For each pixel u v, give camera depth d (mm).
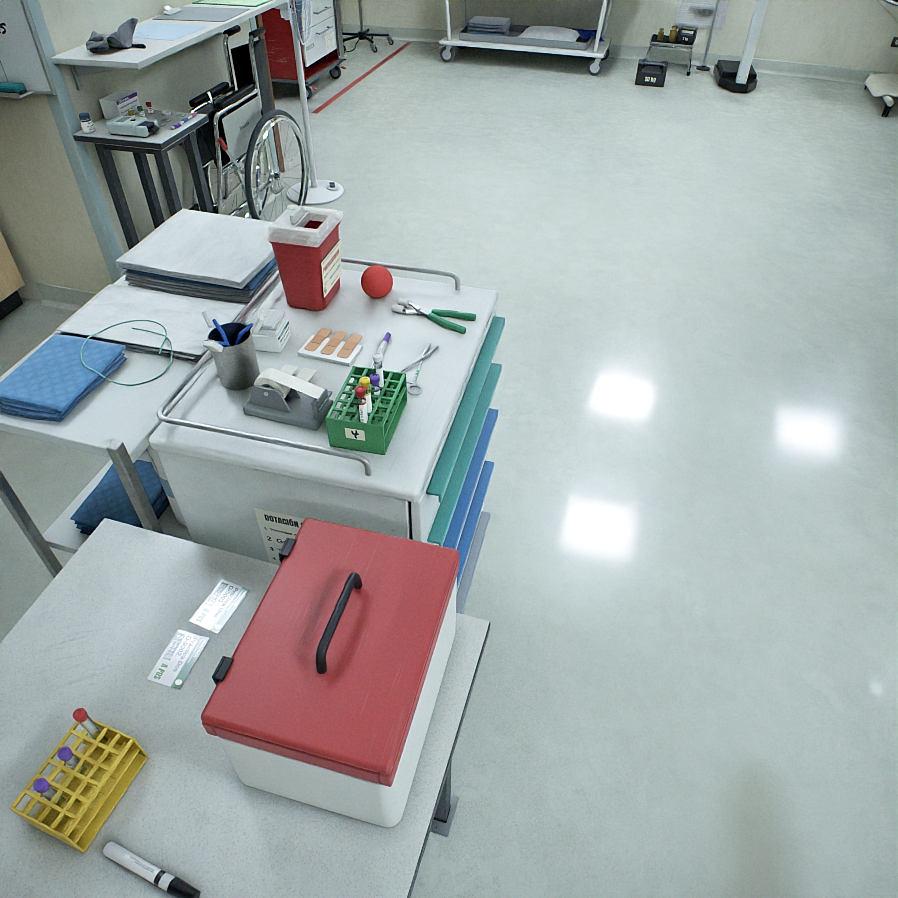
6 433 2452
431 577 865
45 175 2596
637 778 1590
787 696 1732
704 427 2472
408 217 3685
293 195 3848
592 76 5584
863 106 5136
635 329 2920
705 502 2212
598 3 5786
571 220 3662
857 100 5241
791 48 5581
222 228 1596
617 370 2714
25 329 2933
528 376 2685
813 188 3998
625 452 2379
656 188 3969
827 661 1802
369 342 1230
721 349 2818
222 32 3130
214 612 1050
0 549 2072
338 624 816
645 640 1853
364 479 987
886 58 5418
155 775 873
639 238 3517
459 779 1591
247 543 1194
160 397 1252
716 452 2379
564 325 2940
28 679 968
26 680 967
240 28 3046
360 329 1260
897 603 1930
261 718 732
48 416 1192
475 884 1432
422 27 6333
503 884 1432
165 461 1092
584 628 1881
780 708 1710
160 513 1530
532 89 5317
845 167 4242
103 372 1274
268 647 794
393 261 3339
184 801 851
